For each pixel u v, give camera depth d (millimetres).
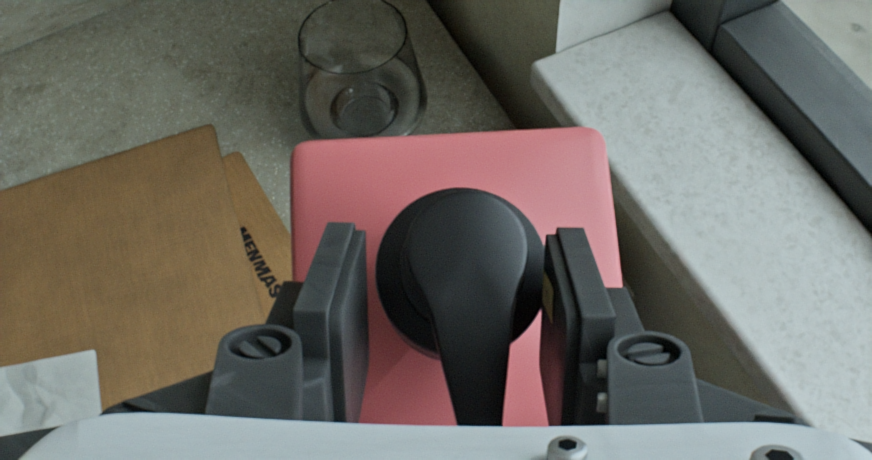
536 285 169
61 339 504
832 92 546
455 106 656
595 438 89
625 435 90
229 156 611
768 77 553
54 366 491
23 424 463
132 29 696
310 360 125
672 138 550
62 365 492
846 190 519
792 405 437
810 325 466
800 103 538
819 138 526
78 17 694
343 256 144
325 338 125
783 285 483
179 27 699
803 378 445
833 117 532
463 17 743
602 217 207
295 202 201
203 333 517
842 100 542
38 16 669
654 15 622
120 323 517
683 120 559
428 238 145
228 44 688
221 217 574
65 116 633
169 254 552
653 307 610
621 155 539
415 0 728
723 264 491
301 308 124
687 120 560
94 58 674
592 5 581
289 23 706
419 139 209
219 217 574
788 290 481
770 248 499
